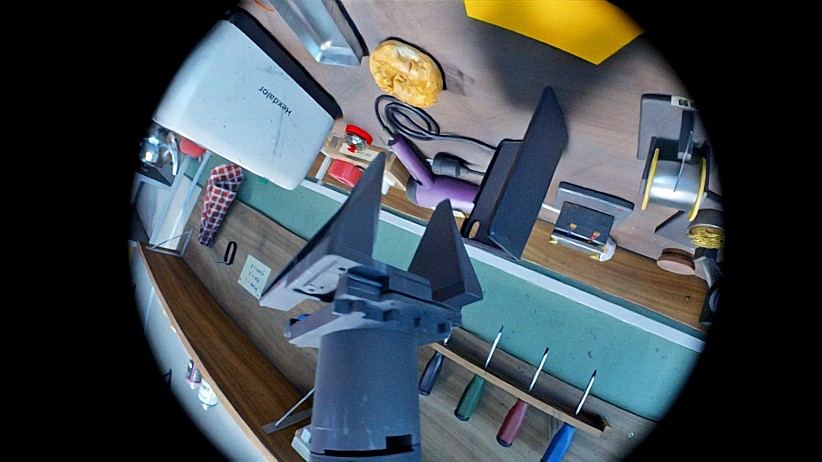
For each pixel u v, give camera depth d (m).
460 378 0.556
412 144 0.508
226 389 0.545
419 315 0.136
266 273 0.846
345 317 0.115
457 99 0.314
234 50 0.292
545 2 0.151
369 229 0.123
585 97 0.221
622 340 0.485
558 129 0.260
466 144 0.413
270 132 0.382
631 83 0.182
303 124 0.425
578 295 0.522
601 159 0.292
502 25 0.184
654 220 0.353
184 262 1.060
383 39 0.264
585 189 0.368
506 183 0.217
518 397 0.459
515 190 0.225
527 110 0.277
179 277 0.911
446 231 0.190
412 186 0.589
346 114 0.505
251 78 0.327
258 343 0.786
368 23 0.248
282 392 0.644
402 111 0.402
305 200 0.899
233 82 0.309
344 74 0.365
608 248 0.473
